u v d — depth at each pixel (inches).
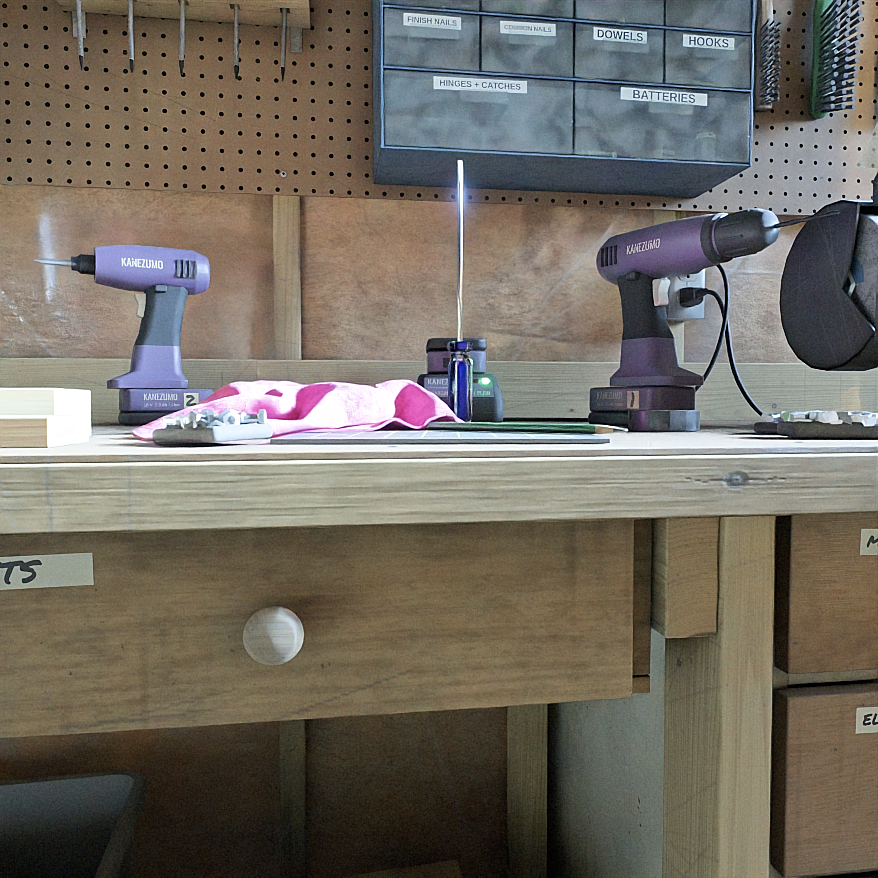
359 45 41.91
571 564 18.85
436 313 45.51
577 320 46.27
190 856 45.22
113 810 38.44
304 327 45.04
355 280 44.29
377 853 46.01
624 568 19.06
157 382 36.35
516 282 45.78
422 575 18.28
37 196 41.95
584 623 18.97
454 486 16.70
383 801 46.03
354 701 18.18
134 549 17.24
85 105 39.92
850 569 20.95
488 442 18.86
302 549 17.82
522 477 16.92
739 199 45.74
